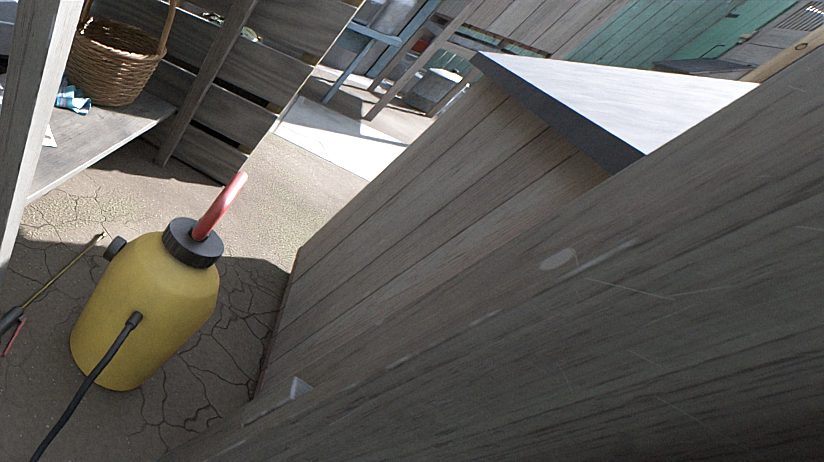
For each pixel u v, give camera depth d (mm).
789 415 157
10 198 542
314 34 1064
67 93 1056
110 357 517
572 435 203
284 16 1083
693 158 179
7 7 1416
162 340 578
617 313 172
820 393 150
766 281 145
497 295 202
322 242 973
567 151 423
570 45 2024
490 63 688
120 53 989
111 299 595
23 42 409
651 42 4294
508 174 488
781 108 160
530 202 422
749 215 140
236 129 1296
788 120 155
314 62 1108
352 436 280
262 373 763
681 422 177
